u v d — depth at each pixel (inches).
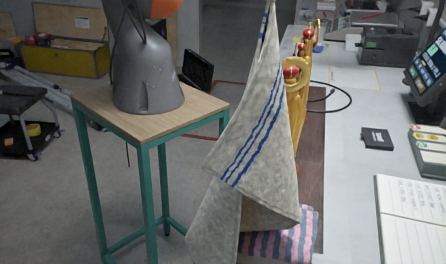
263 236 28.98
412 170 38.38
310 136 43.67
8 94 99.22
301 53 42.21
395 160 39.87
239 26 228.16
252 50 188.17
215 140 111.71
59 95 129.91
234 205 23.86
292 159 23.09
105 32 153.14
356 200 34.09
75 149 106.08
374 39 62.59
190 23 156.04
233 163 21.89
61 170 97.46
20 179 94.09
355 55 69.73
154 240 50.77
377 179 36.13
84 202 86.91
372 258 28.46
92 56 146.08
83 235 78.21
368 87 56.73
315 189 35.16
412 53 62.42
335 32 75.90
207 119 49.40
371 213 32.68
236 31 218.32
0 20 154.30
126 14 43.96
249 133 21.12
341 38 76.13
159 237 77.83
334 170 38.01
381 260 28.19
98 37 155.66
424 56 49.00
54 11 155.66
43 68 153.07
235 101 135.86
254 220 28.06
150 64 46.21
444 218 31.78
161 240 77.13
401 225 30.87
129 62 46.26
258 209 27.82
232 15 252.46
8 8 173.40
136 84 47.01
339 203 33.66
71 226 80.39
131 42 45.21
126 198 88.23
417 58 50.44
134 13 43.98
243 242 28.37
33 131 105.36
